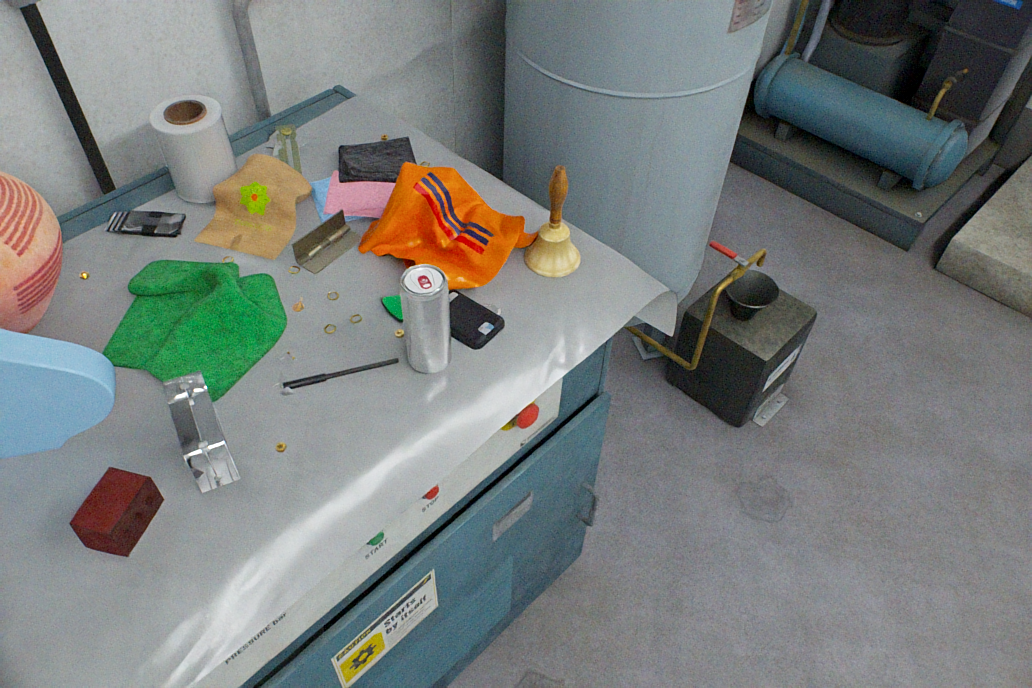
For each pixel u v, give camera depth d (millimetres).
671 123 1493
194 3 1276
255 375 1042
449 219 1175
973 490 2117
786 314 2103
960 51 2557
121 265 1169
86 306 1117
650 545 2001
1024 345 2451
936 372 2377
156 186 1290
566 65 1446
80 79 1214
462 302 1113
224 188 1216
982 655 1836
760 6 1402
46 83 1182
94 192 1330
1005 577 1960
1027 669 1817
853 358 2407
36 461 952
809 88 2728
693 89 1450
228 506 915
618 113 1475
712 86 1462
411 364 1040
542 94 1526
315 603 1076
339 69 1555
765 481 2126
